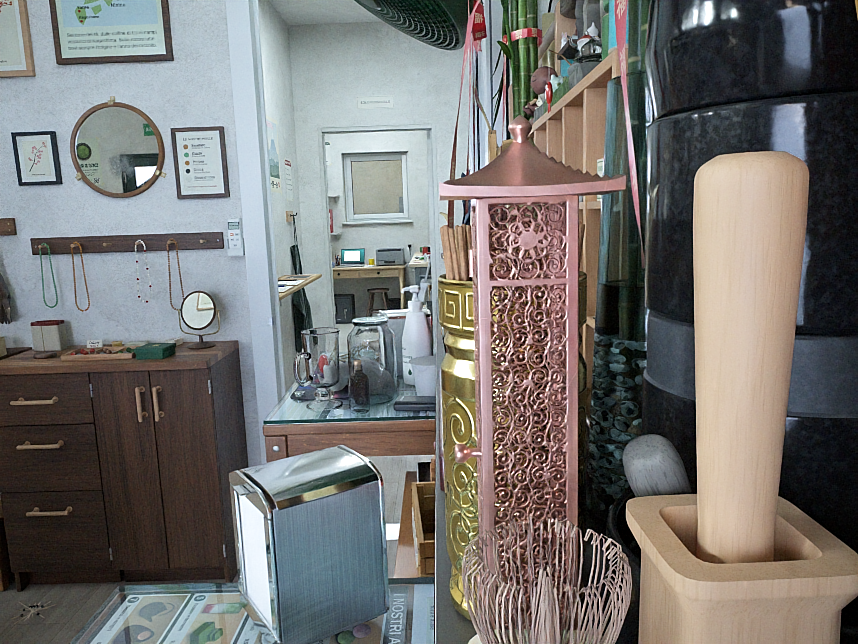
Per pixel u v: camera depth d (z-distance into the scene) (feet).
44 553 8.554
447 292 1.191
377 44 17.115
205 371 8.148
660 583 0.763
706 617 0.683
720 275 0.681
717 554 0.737
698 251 0.705
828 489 0.904
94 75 8.797
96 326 9.344
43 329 8.969
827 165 0.841
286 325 15.803
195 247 9.095
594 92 2.104
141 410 8.100
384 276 28.473
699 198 0.695
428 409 4.165
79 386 8.191
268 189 9.159
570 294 0.870
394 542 9.676
